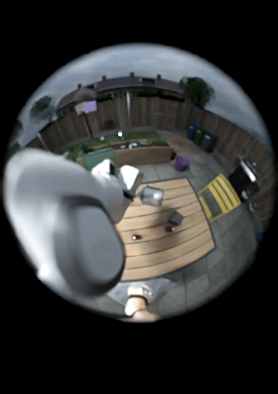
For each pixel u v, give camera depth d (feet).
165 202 1.966
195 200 1.942
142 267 1.046
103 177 0.413
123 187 0.644
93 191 0.301
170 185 2.284
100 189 0.349
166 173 5.801
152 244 1.364
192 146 9.076
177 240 1.367
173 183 2.327
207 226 1.439
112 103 7.439
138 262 1.117
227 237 2.382
